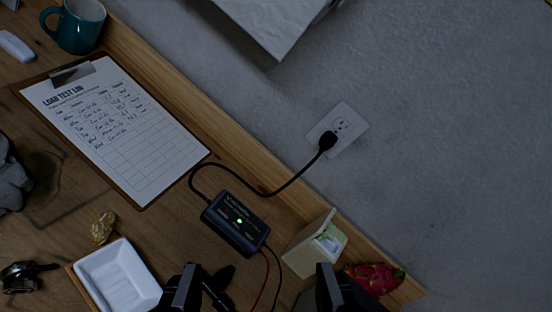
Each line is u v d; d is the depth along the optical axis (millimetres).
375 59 684
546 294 790
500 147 677
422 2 610
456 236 804
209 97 870
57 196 648
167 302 170
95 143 733
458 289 873
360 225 889
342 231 891
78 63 795
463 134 691
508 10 570
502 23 581
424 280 898
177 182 785
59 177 666
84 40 797
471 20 596
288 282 801
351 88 728
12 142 655
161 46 849
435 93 674
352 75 715
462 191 748
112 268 608
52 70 770
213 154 880
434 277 882
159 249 693
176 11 790
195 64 839
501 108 644
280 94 794
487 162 700
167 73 854
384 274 836
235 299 718
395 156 765
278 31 585
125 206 702
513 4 563
